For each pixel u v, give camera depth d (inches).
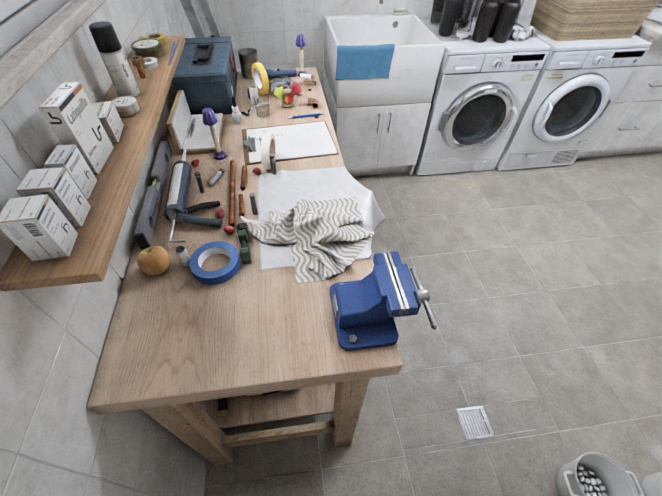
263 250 35.54
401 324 68.90
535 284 75.38
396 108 83.05
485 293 73.80
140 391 26.29
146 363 27.73
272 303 31.44
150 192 38.33
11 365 19.56
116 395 26.09
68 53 28.06
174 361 27.85
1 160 20.30
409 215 89.41
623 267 78.56
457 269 77.98
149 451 35.11
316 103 54.75
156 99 32.71
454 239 83.98
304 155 46.34
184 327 29.83
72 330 25.14
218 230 37.41
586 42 78.09
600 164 104.38
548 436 55.81
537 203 92.68
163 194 41.26
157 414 32.52
